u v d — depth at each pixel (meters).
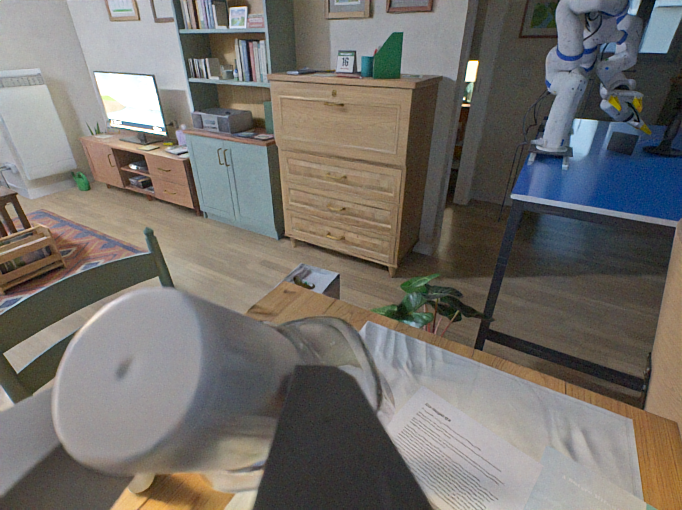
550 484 0.528
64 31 3.346
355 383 0.084
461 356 0.743
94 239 2.747
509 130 3.060
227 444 0.071
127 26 3.054
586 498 0.512
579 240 2.743
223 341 0.066
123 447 0.058
